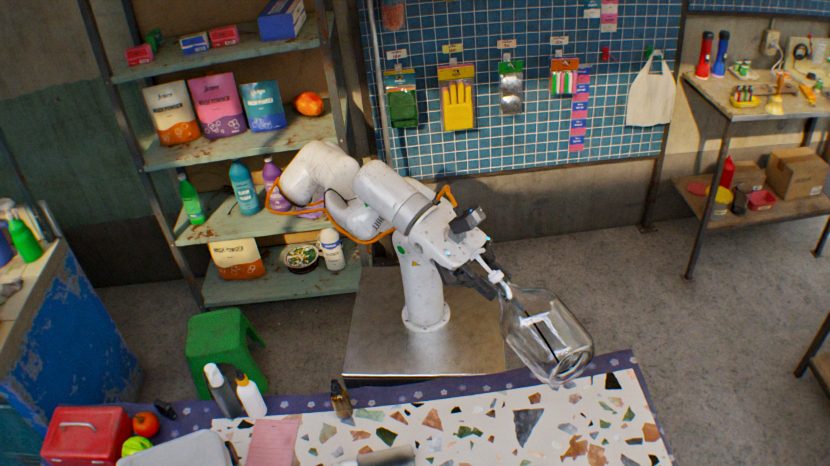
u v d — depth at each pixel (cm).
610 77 214.9
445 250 87.6
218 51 165.6
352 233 100.6
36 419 138.9
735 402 184.9
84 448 99.7
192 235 208.3
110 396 184.0
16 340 134.7
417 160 231.4
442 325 137.5
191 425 112.7
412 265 124.2
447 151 230.1
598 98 220.6
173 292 258.4
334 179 108.3
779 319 213.2
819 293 221.3
